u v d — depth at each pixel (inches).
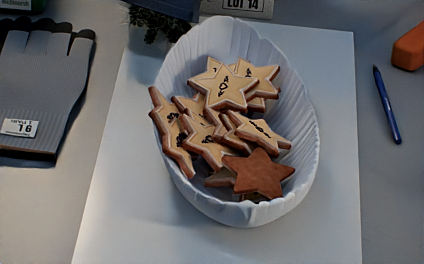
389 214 46.08
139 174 46.68
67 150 47.78
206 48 50.48
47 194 45.52
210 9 56.78
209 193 45.34
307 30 56.19
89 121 49.43
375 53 55.30
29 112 48.76
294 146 46.83
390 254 44.23
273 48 49.71
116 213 44.73
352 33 56.29
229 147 45.77
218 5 56.63
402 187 47.48
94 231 43.83
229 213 42.37
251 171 44.42
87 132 48.83
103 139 48.30
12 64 51.46
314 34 55.95
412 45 53.68
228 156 44.76
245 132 45.22
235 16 56.90
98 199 45.29
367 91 52.74
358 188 47.00
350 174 47.67
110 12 56.44
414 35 54.39
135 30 55.05
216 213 42.63
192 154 45.33
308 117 47.00
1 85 50.10
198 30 50.22
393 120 50.61
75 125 49.14
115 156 47.47
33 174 46.41
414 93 52.90
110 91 51.26
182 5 51.77
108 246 43.24
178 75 49.08
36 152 47.09
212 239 43.97
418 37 54.28
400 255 44.23
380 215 46.00
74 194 45.64
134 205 45.18
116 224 44.23
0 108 48.95
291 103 48.33
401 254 44.27
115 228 44.05
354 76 53.36
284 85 48.95
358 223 45.30
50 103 49.30
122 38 54.69
